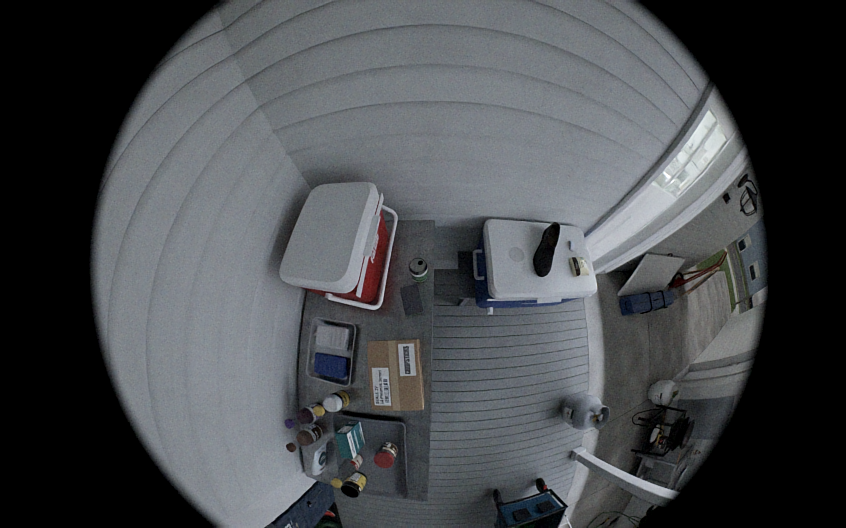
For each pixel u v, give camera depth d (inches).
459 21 8.33
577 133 17.96
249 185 16.53
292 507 15.76
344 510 31.49
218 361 11.58
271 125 16.99
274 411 17.94
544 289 31.79
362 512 32.02
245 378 14.71
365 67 12.90
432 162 26.37
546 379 52.65
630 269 63.36
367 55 11.65
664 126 9.66
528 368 54.62
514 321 60.68
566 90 13.04
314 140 21.07
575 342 56.49
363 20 7.78
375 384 21.76
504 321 60.83
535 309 61.83
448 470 42.04
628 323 56.72
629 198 25.03
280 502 8.80
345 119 18.95
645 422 35.90
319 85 13.95
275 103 14.31
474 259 39.65
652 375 45.21
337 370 24.24
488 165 26.21
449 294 64.69
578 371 52.39
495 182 29.18
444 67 13.45
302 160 24.10
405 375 22.23
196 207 9.65
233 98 9.34
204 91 5.10
